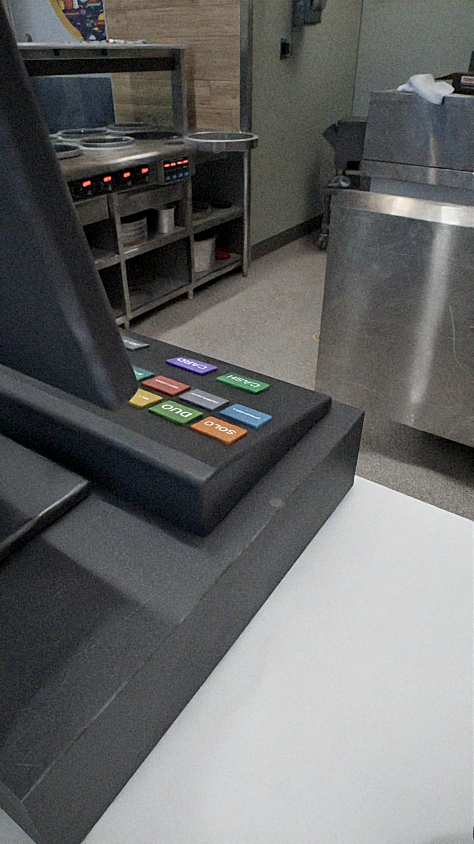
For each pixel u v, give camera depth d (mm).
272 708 399
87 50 2675
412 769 364
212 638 395
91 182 2398
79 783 298
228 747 376
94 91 5871
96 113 6001
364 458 2033
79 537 399
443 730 385
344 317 1800
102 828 335
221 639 411
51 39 5866
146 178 2664
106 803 336
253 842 329
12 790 260
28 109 195
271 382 553
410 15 3884
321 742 379
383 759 369
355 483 608
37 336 280
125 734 327
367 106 4354
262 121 3463
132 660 318
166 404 465
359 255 1666
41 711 293
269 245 4041
